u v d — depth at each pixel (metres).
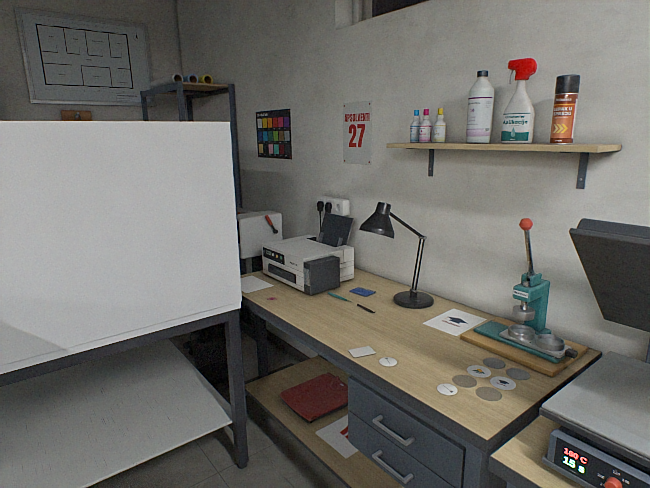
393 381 1.264
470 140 1.535
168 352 2.617
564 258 1.465
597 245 0.855
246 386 2.315
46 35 3.125
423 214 1.913
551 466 0.910
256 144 2.959
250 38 2.801
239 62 2.961
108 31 3.358
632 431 0.852
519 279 1.605
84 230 1.417
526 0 1.427
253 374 2.802
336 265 1.988
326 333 1.573
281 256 2.066
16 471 1.702
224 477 1.964
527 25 1.437
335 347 1.470
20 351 1.367
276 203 2.878
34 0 3.053
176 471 2.003
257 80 2.817
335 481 1.932
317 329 1.607
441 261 1.876
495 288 1.690
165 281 1.613
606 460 0.823
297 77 2.474
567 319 1.490
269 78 2.702
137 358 2.552
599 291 0.997
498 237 1.645
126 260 1.514
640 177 1.258
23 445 1.845
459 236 1.783
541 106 1.444
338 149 2.293
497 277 1.675
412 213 1.962
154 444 1.839
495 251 1.664
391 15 1.875
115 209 1.463
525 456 0.966
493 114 1.581
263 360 2.564
